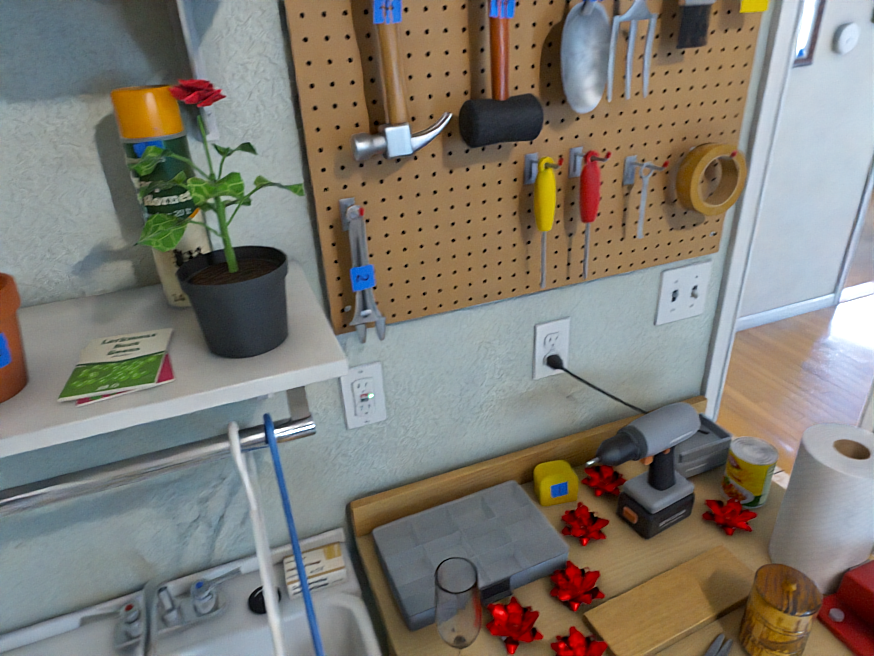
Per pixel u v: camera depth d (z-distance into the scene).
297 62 0.701
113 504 0.882
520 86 0.813
